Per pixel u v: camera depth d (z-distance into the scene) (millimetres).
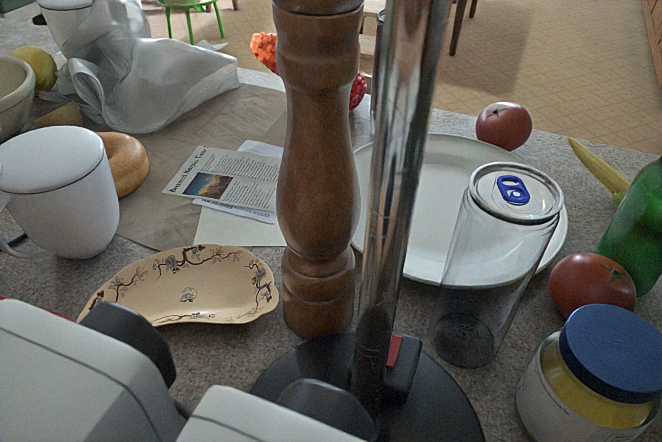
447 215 493
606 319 294
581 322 292
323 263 343
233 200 512
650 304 424
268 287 409
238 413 136
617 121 2295
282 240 473
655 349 279
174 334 392
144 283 422
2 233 473
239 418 135
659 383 263
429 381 347
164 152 577
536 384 309
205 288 420
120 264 446
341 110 267
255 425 134
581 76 2637
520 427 336
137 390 149
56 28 665
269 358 378
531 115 2320
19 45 792
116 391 143
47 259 449
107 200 417
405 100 141
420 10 123
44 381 142
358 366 246
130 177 500
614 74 2664
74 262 447
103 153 403
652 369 269
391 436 313
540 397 305
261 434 132
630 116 2332
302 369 351
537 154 591
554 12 3357
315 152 278
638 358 274
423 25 126
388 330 222
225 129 617
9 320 158
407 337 348
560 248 438
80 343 152
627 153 596
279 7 230
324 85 247
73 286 426
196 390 357
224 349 383
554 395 292
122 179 493
